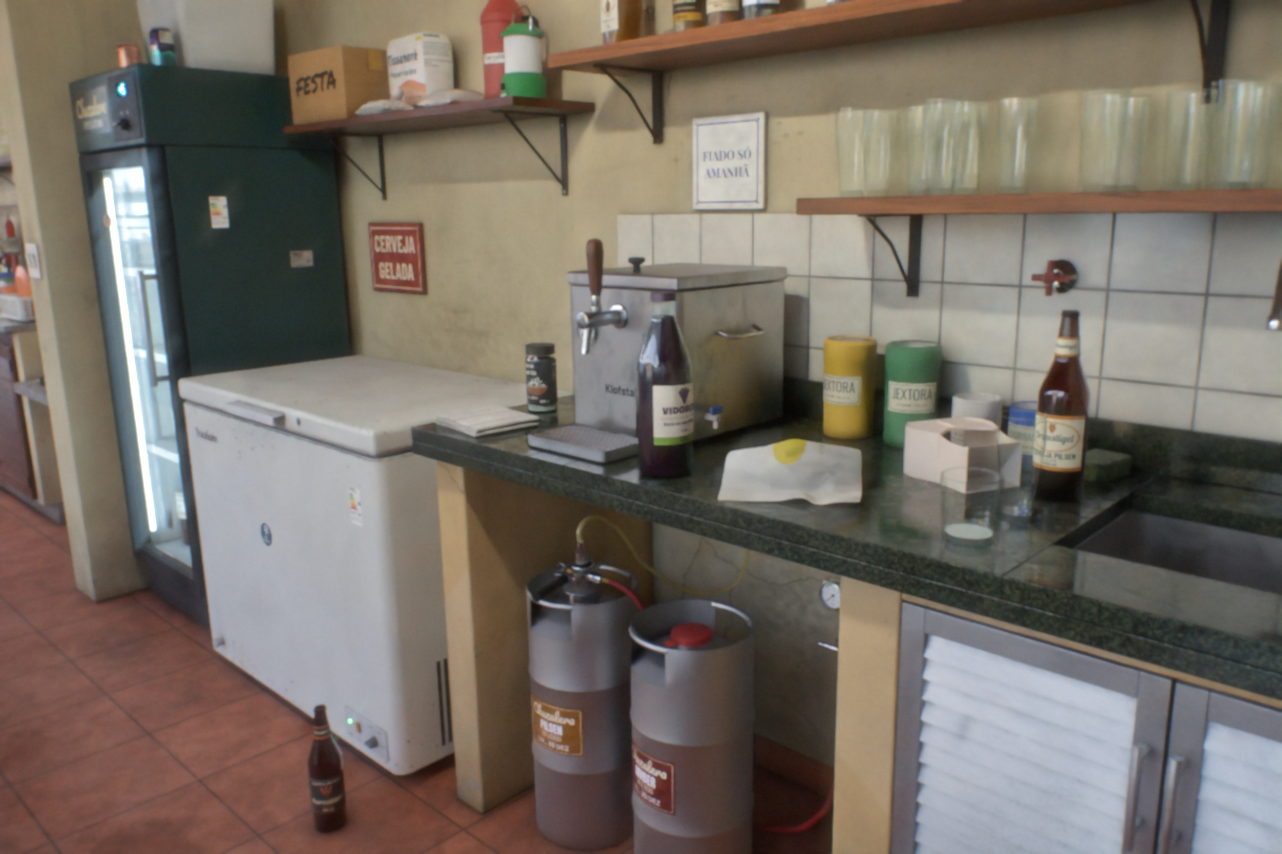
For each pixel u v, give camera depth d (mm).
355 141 3170
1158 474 1627
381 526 2164
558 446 1816
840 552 1360
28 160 3142
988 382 1815
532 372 2172
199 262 2907
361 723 2370
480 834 2155
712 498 1533
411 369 2901
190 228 2874
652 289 1801
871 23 1673
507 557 2168
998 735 1298
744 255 2154
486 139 2712
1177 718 1127
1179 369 1587
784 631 2270
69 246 3253
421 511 2224
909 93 1836
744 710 1842
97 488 3421
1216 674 1048
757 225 2116
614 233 2431
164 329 2890
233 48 2979
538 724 2084
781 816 2202
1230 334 1528
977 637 1286
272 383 2702
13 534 4227
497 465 1881
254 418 2413
